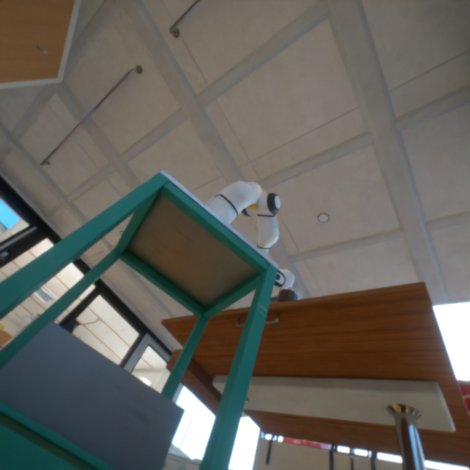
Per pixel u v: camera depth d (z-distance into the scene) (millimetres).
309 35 1440
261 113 1754
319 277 2401
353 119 1600
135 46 1772
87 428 333
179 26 1620
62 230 3339
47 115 2357
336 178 1837
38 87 2216
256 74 1632
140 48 1769
